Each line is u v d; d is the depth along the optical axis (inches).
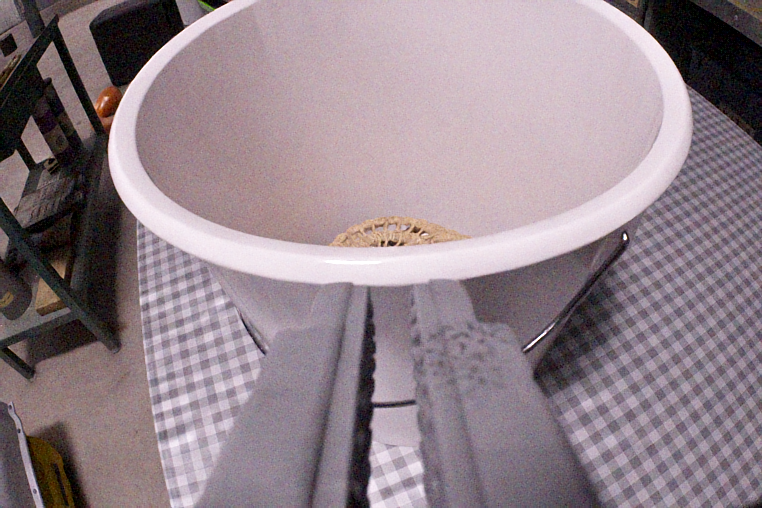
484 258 4.69
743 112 31.90
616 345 14.82
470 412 1.99
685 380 13.56
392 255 4.78
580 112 10.93
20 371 47.57
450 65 13.32
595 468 12.30
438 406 2.11
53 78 116.15
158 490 40.94
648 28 35.26
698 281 15.97
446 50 13.00
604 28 8.97
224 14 10.27
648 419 12.97
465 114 14.35
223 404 14.78
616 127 9.39
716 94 34.33
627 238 5.13
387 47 13.17
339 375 2.42
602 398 13.71
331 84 13.60
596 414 13.40
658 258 16.89
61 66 121.81
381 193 17.12
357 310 3.28
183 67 9.56
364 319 3.14
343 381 2.36
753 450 11.37
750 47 35.52
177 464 13.42
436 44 12.95
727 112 33.87
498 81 12.92
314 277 4.82
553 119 12.09
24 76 40.63
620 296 16.03
